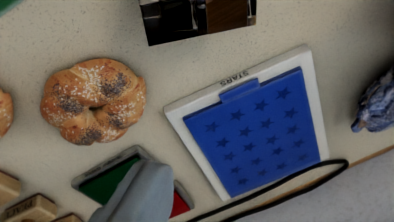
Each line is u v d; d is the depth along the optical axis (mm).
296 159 450
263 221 549
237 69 355
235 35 327
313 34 346
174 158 426
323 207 524
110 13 288
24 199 418
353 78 399
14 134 350
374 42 370
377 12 345
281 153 435
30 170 388
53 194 423
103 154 395
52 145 370
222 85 353
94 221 98
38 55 299
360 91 417
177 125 372
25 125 345
